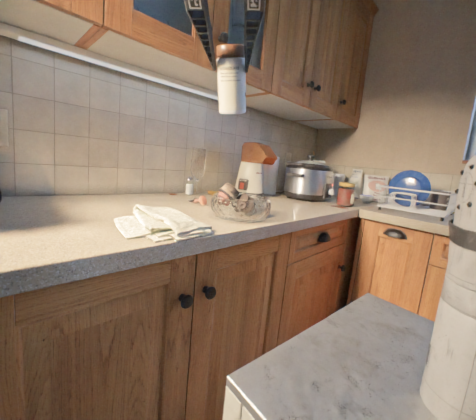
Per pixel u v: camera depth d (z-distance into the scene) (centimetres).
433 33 153.8
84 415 51.1
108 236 54.0
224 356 78.9
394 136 170.4
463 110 145.0
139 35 72.6
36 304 42.4
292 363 38.0
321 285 120.6
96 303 49.3
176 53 81.2
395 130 169.9
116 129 102.3
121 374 55.4
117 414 56.3
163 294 60.5
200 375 72.6
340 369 37.6
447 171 150.9
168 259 54.3
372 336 45.9
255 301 85.5
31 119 83.6
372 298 60.0
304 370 36.9
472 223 28.4
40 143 86.2
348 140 192.6
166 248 53.5
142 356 58.4
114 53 84.8
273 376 35.4
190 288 64.9
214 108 133.9
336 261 128.4
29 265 37.9
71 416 49.4
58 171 91.0
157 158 116.4
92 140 97.0
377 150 178.2
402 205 133.8
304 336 44.4
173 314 62.5
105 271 45.5
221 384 80.2
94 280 48.3
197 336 69.3
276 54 113.5
